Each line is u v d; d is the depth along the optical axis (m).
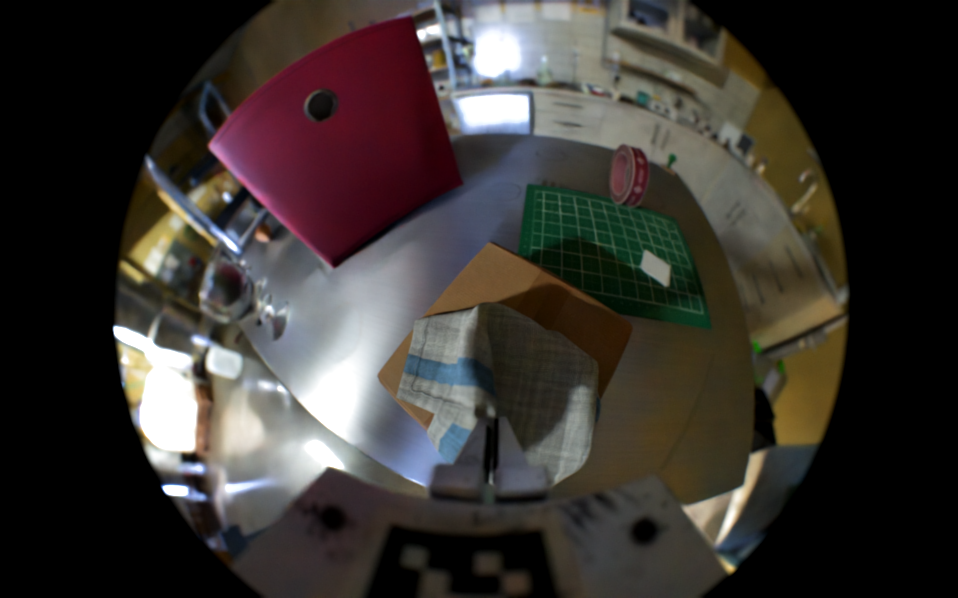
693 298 0.180
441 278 0.244
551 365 0.118
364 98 0.123
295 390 0.200
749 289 0.496
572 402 0.108
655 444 0.125
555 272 0.224
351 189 0.208
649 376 0.160
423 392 0.133
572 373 0.113
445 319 0.152
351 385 0.198
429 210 0.308
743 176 0.395
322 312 0.251
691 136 0.576
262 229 0.401
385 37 0.071
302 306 0.265
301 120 0.099
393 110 0.154
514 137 0.424
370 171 0.206
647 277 0.205
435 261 0.257
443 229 0.282
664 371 0.157
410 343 0.154
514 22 0.526
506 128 1.128
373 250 0.287
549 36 0.584
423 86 0.144
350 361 0.212
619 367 0.171
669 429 0.128
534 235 0.252
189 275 1.158
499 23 0.552
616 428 0.145
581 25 0.411
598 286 0.210
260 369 1.169
